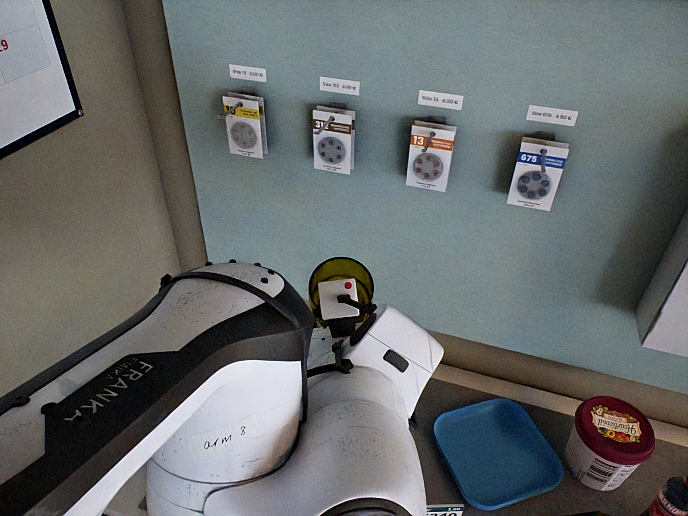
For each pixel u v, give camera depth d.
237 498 0.290
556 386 0.967
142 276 0.996
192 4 0.736
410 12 0.649
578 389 0.954
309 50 0.720
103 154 0.828
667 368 0.836
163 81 0.855
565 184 0.713
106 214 0.864
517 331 0.892
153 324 0.262
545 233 0.766
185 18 0.752
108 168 0.845
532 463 0.855
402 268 0.893
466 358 1.001
